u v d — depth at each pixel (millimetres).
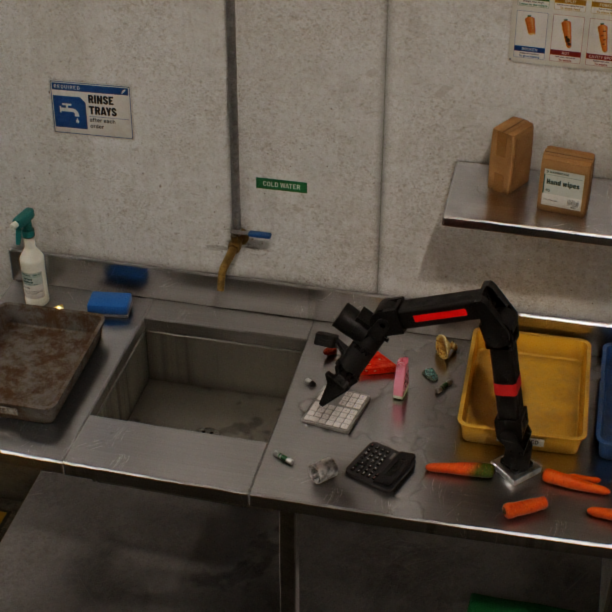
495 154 2801
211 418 3281
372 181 3059
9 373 3102
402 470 2779
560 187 2725
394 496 2747
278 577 3423
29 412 2929
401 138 2977
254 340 3269
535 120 2872
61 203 3303
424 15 2792
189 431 2929
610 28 2704
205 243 3271
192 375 3383
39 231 3371
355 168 3050
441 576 3424
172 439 2905
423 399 3028
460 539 3543
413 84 2892
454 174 2911
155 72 3025
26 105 3158
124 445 2886
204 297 3342
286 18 2871
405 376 3001
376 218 3114
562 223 2729
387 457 2839
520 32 2759
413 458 2812
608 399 3018
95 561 3467
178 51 2980
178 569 3446
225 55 2958
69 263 3381
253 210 3182
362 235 3150
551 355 3159
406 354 3179
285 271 3263
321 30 2869
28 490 3950
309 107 2986
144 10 2938
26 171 3271
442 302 2629
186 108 3062
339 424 2933
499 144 2780
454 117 2915
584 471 2808
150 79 3039
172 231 3273
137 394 3337
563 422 2947
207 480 2789
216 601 3348
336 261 3211
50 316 3246
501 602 3301
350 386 2832
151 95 3063
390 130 2972
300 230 3183
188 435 2917
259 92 2993
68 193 3280
